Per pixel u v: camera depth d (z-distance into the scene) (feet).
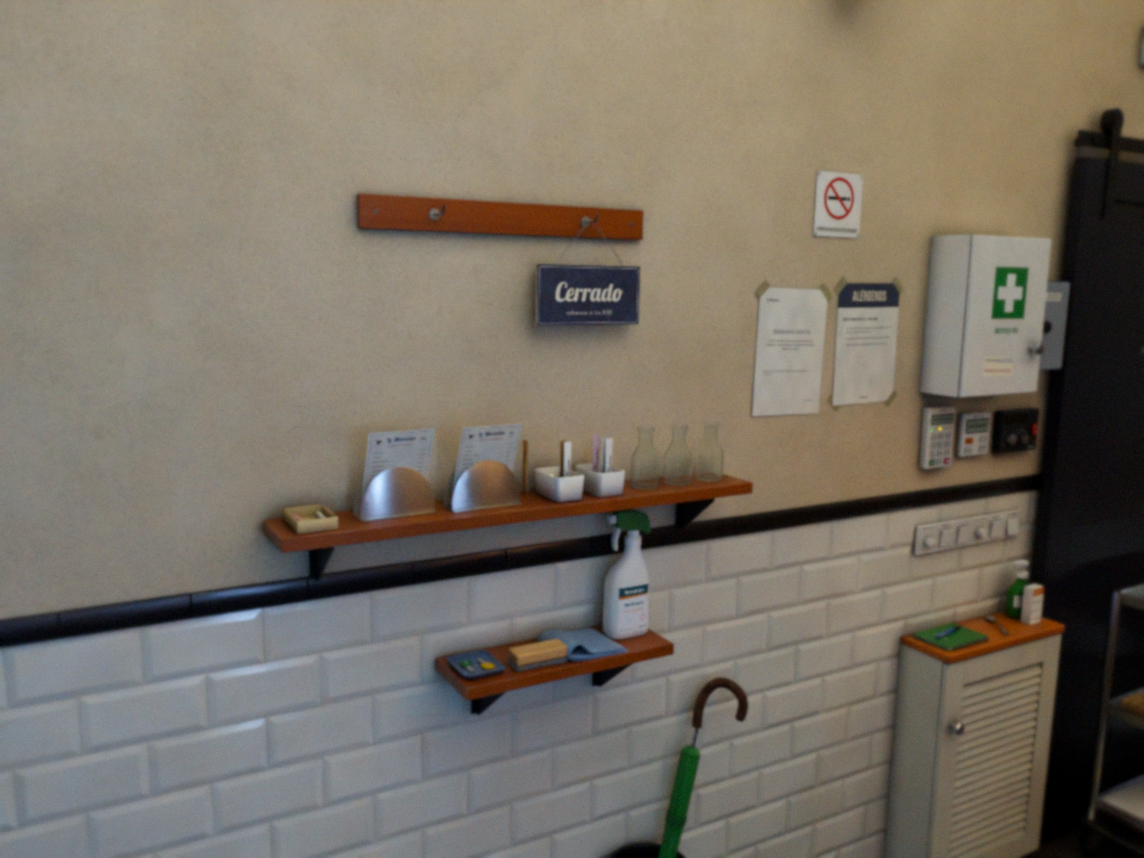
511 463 5.785
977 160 7.879
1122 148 8.587
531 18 5.726
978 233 8.021
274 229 5.169
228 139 4.985
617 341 6.382
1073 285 8.473
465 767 6.298
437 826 6.263
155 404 5.002
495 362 5.953
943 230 7.802
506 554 6.180
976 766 8.336
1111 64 8.570
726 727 7.427
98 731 5.106
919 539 8.189
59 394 4.772
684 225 6.511
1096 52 8.438
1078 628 9.398
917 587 8.318
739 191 6.701
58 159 4.617
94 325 4.803
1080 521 9.136
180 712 5.307
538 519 5.746
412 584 5.889
